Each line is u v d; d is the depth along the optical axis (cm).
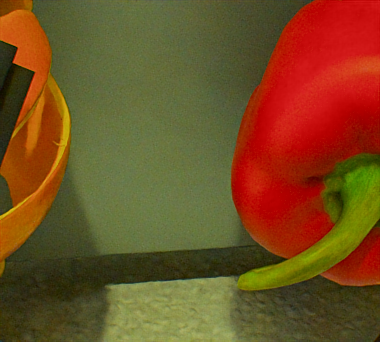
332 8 23.7
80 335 31.9
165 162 29.6
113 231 31.1
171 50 27.0
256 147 22.8
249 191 23.5
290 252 24.9
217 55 27.4
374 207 22.9
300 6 26.8
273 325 32.8
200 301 33.6
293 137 21.9
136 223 31.1
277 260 35.7
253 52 27.5
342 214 22.9
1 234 20.9
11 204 29.7
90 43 26.4
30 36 20.6
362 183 23.2
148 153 29.3
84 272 34.5
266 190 23.3
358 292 34.4
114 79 27.3
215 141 29.4
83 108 27.8
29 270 34.4
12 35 20.0
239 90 28.3
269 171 22.9
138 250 31.9
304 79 21.8
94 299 33.4
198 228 31.7
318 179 23.6
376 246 24.8
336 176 23.5
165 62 27.2
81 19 25.9
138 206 30.6
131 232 31.3
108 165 29.3
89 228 30.9
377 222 24.2
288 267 22.2
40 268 34.6
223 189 30.7
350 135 22.2
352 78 21.4
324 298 34.1
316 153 22.2
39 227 30.5
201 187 30.5
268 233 24.1
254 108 23.4
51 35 26.1
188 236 31.8
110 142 28.8
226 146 29.6
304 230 24.4
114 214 30.7
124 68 27.1
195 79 27.8
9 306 32.8
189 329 32.4
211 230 31.8
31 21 21.0
